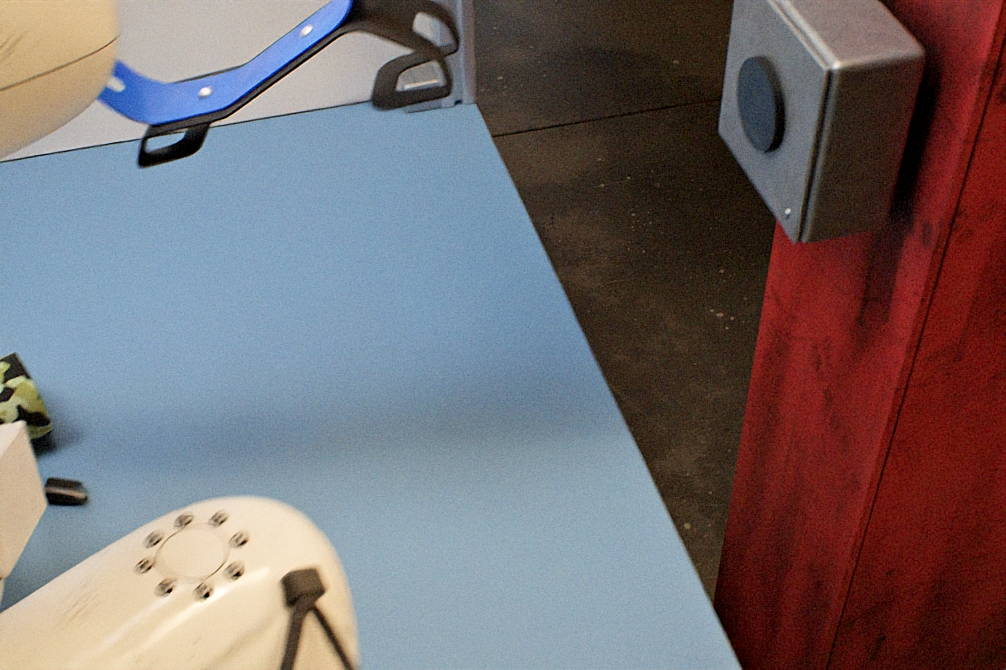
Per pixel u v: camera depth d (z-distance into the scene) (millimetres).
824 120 697
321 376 884
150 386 880
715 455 1752
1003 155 701
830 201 734
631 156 2231
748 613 1169
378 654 729
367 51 1086
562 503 803
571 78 2405
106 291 950
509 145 2260
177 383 882
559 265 2033
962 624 1040
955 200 715
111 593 374
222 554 384
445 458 830
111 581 377
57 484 805
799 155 723
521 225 995
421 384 877
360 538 786
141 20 1016
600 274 2016
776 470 1037
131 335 916
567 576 764
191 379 884
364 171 1047
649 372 1864
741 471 1117
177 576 378
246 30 1045
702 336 1915
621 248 2060
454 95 1109
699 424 1792
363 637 737
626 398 1829
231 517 395
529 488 812
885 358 820
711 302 1967
